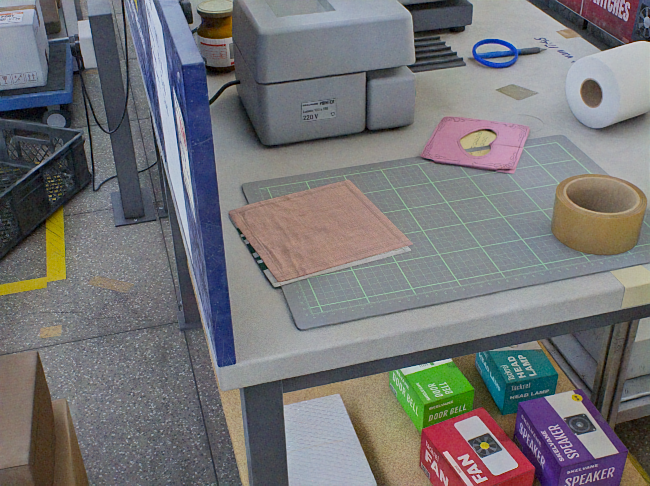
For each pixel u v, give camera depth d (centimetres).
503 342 93.1
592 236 92.0
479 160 110.6
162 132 107.2
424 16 147.2
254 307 87.2
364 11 112.2
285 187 106.8
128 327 210.7
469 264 92.3
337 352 82.7
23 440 126.6
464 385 151.4
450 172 109.1
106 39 221.2
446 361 156.7
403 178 108.0
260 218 100.4
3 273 230.8
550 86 131.2
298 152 115.0
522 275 90.4
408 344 84.7
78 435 181.2
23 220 243.3
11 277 229.2
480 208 101.7
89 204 259.9
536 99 127.4
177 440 179.4
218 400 189.0
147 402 188.9
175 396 190.3
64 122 297.7
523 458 135.9
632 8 331.6
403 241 95.8
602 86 114.8
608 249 92.5
